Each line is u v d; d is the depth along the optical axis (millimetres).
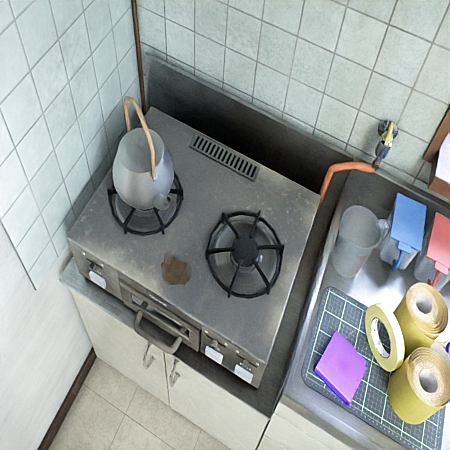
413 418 990
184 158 1354
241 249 1179
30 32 975
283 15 1122
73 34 1117
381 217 1295
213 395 1379
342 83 1160
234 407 1351
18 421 1472
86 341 1803
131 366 1650
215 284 1157
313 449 1238
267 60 1231
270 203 1295
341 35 1080
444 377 954
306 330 1106
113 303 1314
